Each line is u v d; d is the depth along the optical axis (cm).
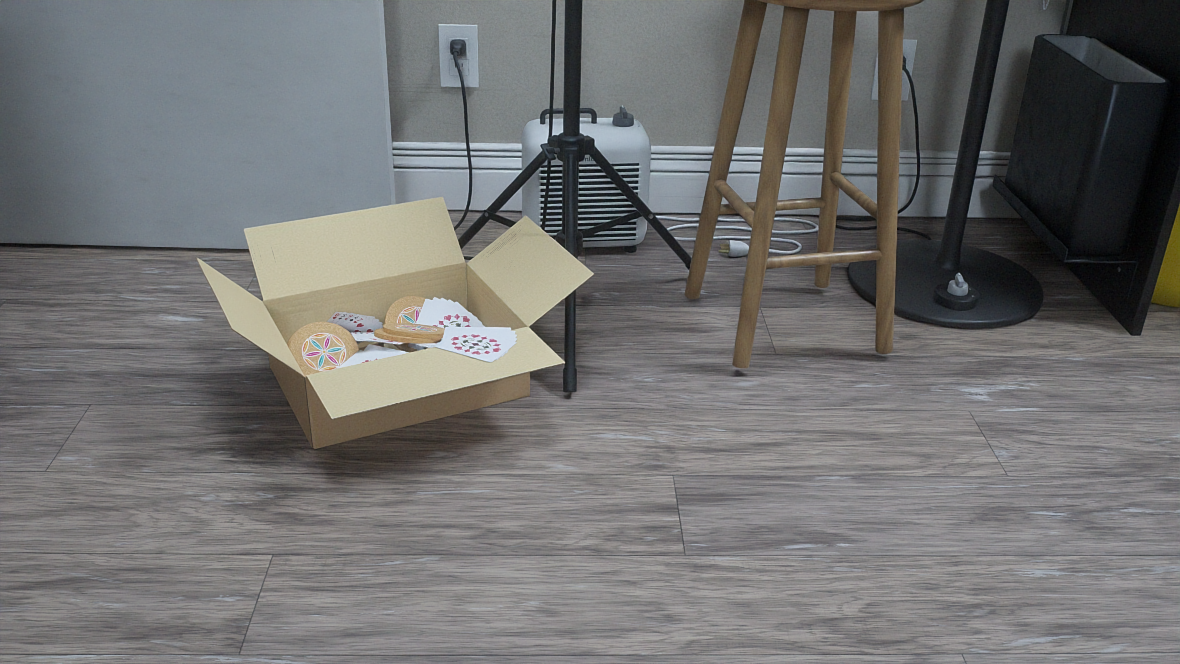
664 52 203.6
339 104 183.6
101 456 142.1
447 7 198.6
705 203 173.7
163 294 182.0
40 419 149.1
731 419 153.7
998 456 147.4
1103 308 186.7
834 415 155.3
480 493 137.5
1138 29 176.4
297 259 161.1
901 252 197.7
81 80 181.9
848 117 210.4
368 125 185.3
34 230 194.7
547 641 115.6
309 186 190.5
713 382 162.2
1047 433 152.6
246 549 127.0
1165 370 168.8
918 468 144.6
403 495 136.7
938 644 116.6
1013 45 204.7
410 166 211.2
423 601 120.3
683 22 201.0
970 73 207.0
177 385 157.6
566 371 157.0
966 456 147.3
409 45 201.6
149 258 193.9
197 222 193.8
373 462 142.6
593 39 202.1
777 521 134.1
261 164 188.7
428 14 199.1
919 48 204.5
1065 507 138.0
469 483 139.2
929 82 207.6
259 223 193.8
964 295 181.3
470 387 152.0
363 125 185.3
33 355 163.8
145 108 184.1
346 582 122.7
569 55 159.5
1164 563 129.0
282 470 140.5
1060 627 119.3
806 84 207.2
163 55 179.9
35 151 187.8
